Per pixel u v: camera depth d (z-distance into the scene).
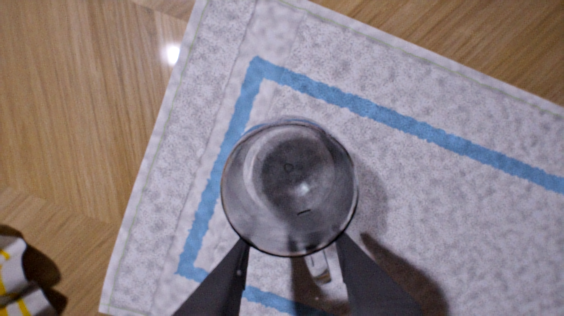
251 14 0.258
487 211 0.279
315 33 0.260
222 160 0.272
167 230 0.279
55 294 0.290
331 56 0.263
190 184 0.274
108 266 0.287
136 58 0.265
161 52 0.265
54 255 0.285
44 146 0.273
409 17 0.263
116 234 0.283
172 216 0.278
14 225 0.282
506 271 0.286
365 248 0.282
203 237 0.280
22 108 0.269
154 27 0.262
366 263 0.161
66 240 0.284
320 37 0.261
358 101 0.267
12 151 0.274
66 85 0.267
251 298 0.287
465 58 0.267
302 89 0.266
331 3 0.261
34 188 0.278
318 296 0.288
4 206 0.279
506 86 0.266
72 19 0.261
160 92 0.269
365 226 0.280
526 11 0.263
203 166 0.273
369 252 0.283
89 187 0.278
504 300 0.290
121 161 0.275
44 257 0.285
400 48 0.262
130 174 0.277
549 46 0.267
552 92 0.271
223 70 0.263
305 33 0.260
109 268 0.283
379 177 0.275
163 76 0.267
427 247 0.283
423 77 0.265
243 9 0.258
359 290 0.143
